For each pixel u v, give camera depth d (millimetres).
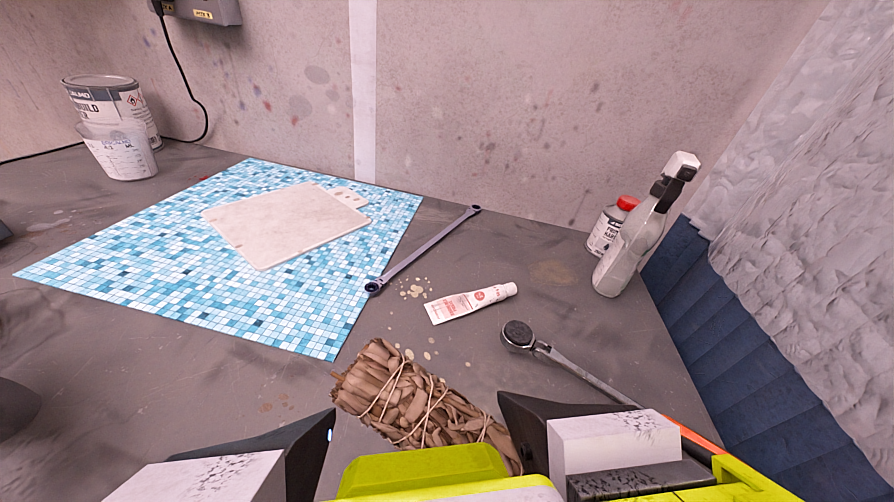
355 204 605
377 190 674
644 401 367
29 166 564
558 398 354
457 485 61
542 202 652
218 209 529
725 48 456
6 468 241
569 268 555
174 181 593
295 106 636
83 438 263
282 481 90
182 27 589
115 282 388
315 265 463
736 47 453
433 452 68
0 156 895
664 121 525
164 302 375
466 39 512
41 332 329
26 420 262
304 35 556
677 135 533
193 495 75
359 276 458
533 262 553
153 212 506
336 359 353
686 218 589
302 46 567
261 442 101
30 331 328
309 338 365
